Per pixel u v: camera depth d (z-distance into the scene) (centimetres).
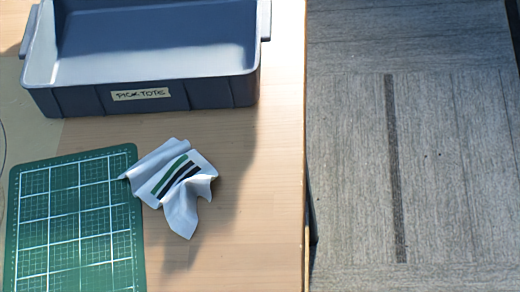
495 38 274.8
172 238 143.9
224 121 158.4
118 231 146.0
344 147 256.3
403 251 231.4
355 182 247.8
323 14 293.3
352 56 279.0
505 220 232.7
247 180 149.1
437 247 230.6
